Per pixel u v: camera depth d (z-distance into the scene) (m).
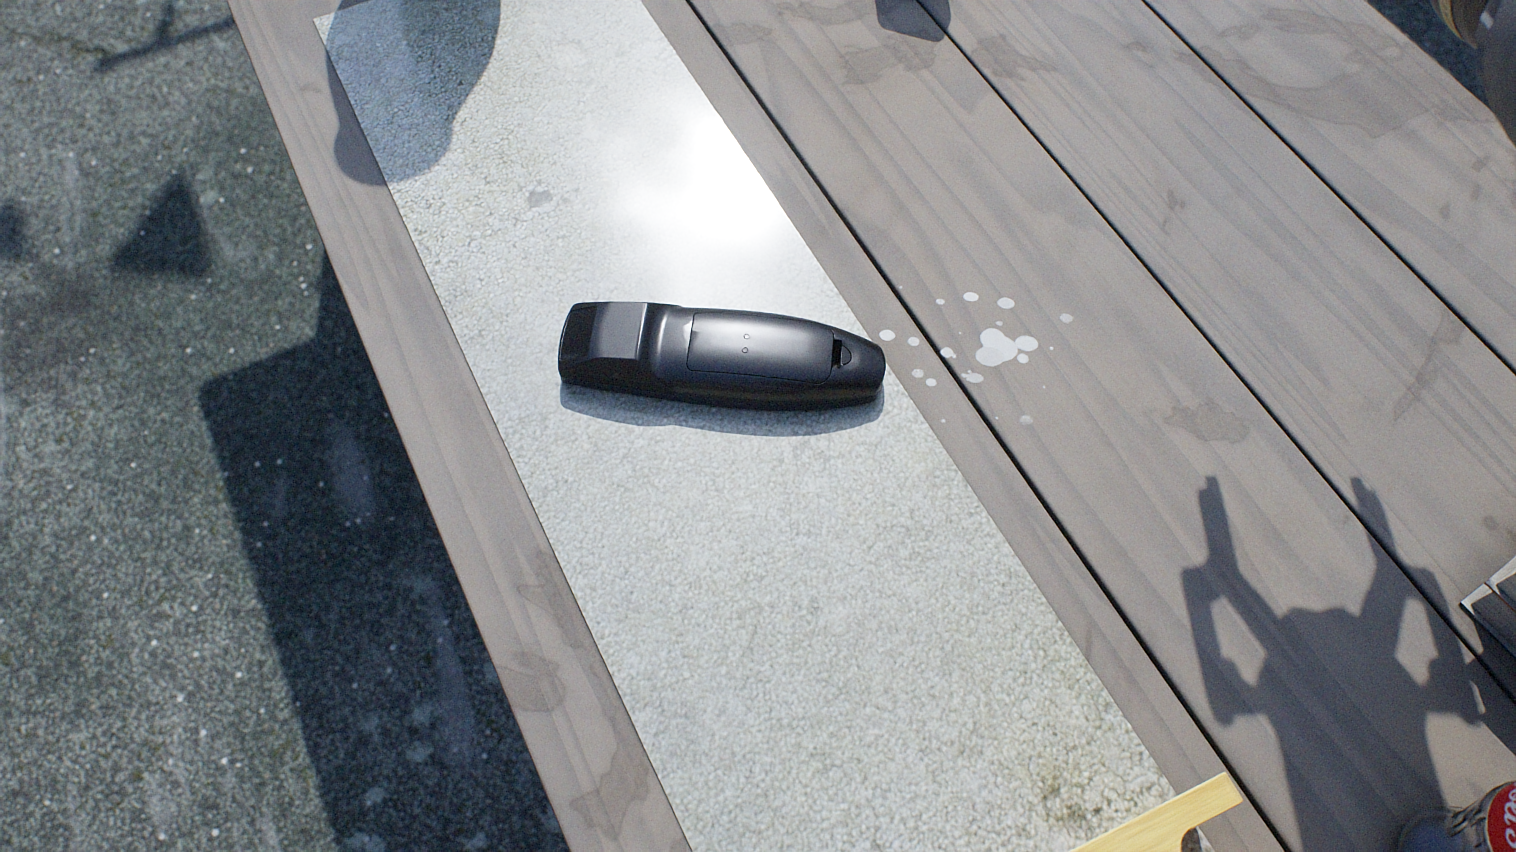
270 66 0.755
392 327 0.649
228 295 1.556
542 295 0.660
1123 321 0.657
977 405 0.629
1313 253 0.685
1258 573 0.578
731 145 0.721
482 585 0.570
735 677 0.546
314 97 0.741
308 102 0.739
